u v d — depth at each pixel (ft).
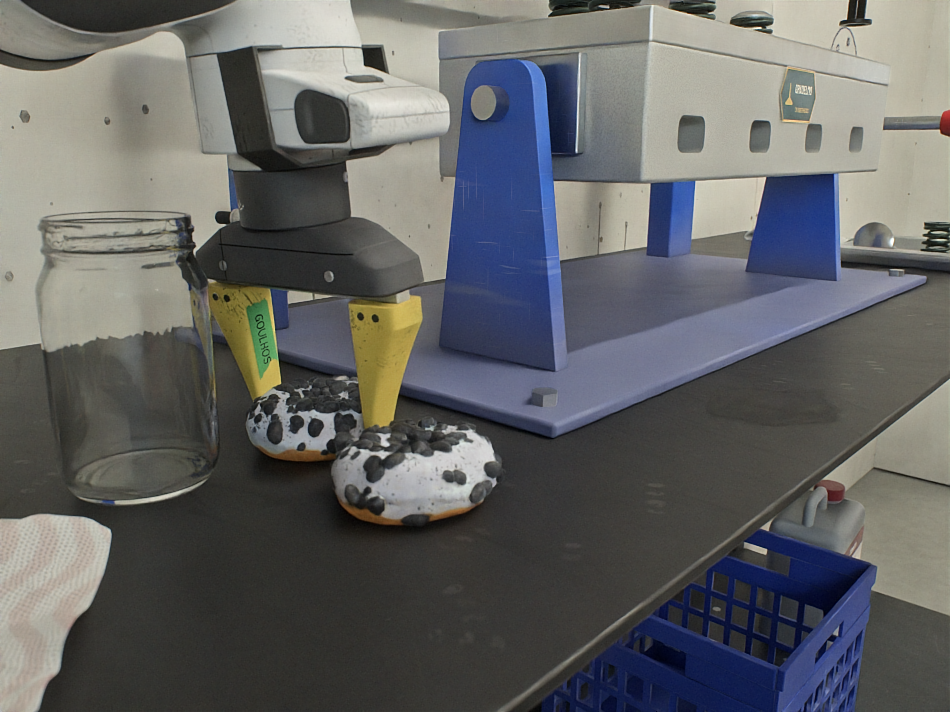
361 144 1.210
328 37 1.289
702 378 2.065
